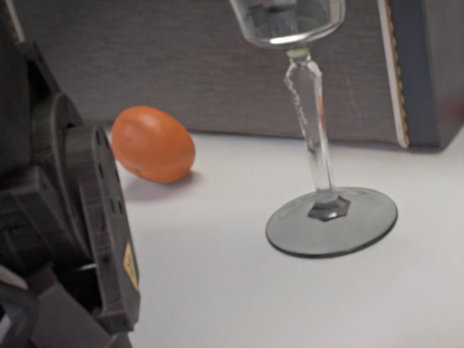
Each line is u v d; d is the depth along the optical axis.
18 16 0.658
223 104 0.618
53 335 0.304
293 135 0.608
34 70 0.307
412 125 0.561
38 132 0.299
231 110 0.618
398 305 0.441
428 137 0.561
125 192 0.590
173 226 0.542
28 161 0.289
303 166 0.581
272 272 0.483
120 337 0.329
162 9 0.599
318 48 0.562
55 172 0.296
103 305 0.312
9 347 0.297
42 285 0.300
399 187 0.539
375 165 0.567
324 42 0.558
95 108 0.673
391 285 0.456
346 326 0.434
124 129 0.559
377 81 0.556
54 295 0.298
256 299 0.465
